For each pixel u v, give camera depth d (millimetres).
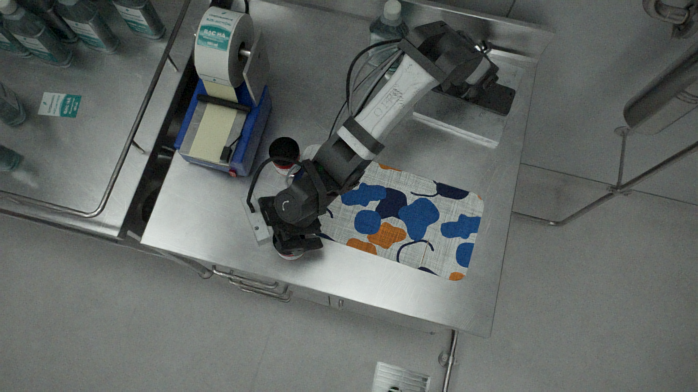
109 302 1907
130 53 1236
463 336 1870
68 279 1932
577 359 1846
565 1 1141
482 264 1084
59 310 1898
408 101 784
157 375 1830
